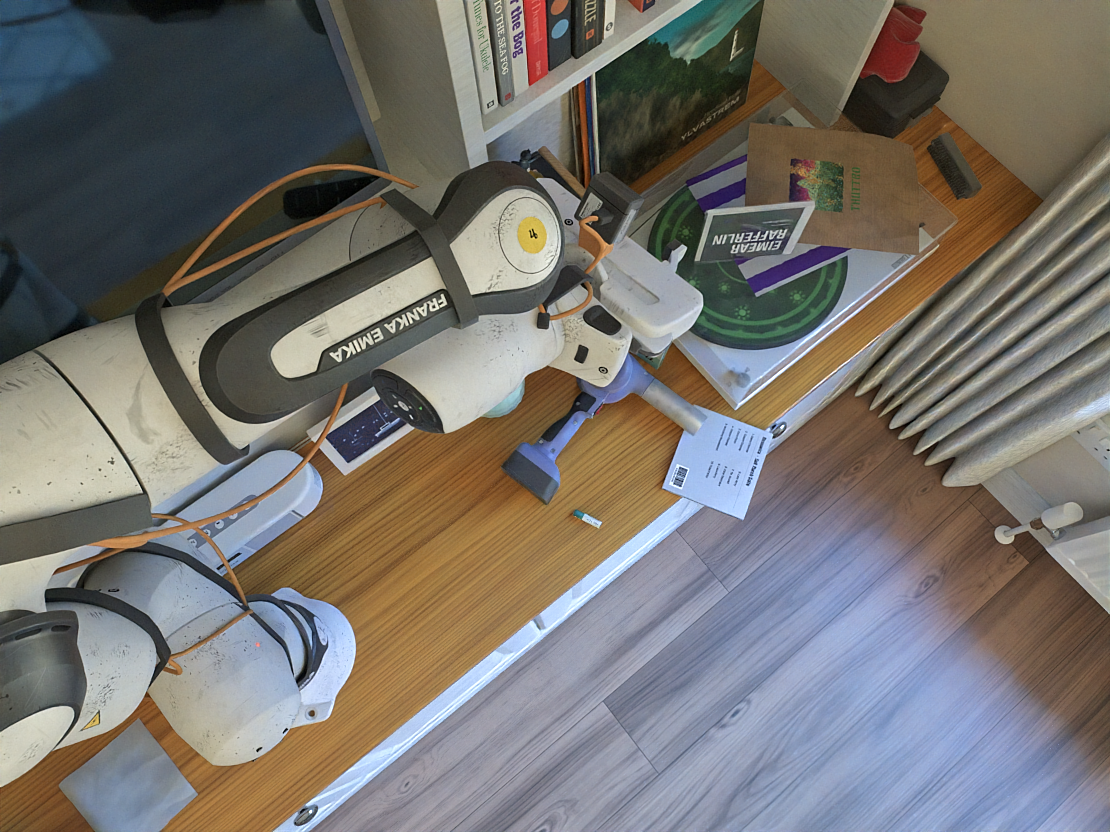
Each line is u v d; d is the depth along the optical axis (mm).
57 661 445
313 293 455
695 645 1818
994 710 1776
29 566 430
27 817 1039
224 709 713
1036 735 1760
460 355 595
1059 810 1716
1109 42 1076
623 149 1229
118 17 524
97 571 744
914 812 1715
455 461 1179
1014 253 1316
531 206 516
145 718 1074
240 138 665
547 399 1208
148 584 706
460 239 497
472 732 1765
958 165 1297
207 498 1094
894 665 1804
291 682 764
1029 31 1155
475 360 600
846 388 1968
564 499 1162
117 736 1068
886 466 1943
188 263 514
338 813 1717
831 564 1872
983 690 1788
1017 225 1301
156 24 544
